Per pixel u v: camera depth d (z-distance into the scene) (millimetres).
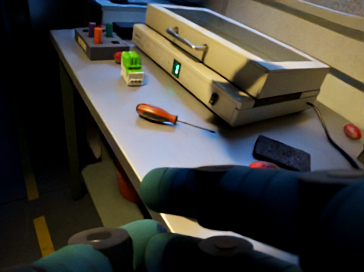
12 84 1875
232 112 447
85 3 999
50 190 1188
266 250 275
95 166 1130
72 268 93
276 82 441
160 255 122
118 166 911
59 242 993
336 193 58
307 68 470
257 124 499
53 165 1318
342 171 72
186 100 525
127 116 435
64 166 1328
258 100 445
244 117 455
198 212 111
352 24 550
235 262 99
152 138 398
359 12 605
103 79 529
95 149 1393
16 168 1246
